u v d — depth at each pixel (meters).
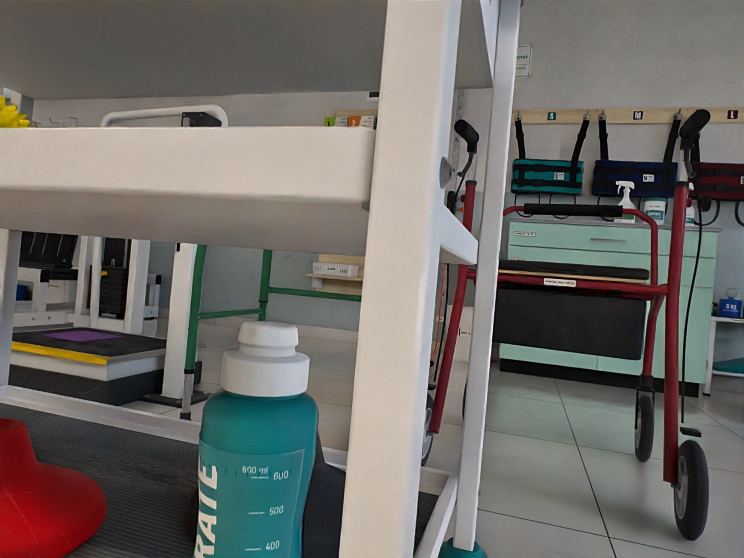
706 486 0.918
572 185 2.985
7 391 0.854
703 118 1.018
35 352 1.539
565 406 2.057
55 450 0.646
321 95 3.569
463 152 3.265
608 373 2.635
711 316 2.596
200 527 0.299
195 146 0.212
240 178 0.205
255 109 3.720
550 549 0.897
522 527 0.971
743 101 2.820
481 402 0.616
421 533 0.516
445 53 0.182
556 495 1.140
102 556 0.429
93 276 2.054
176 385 1.626
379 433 0.183
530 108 3.152
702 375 2.462
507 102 0.618
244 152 0.205
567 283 1.249
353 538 0.185
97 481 0.569
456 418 1.723
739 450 1.637
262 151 0.203
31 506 0.428
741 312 2.791
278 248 0.660
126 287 2.988
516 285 1.554
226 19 0.528
